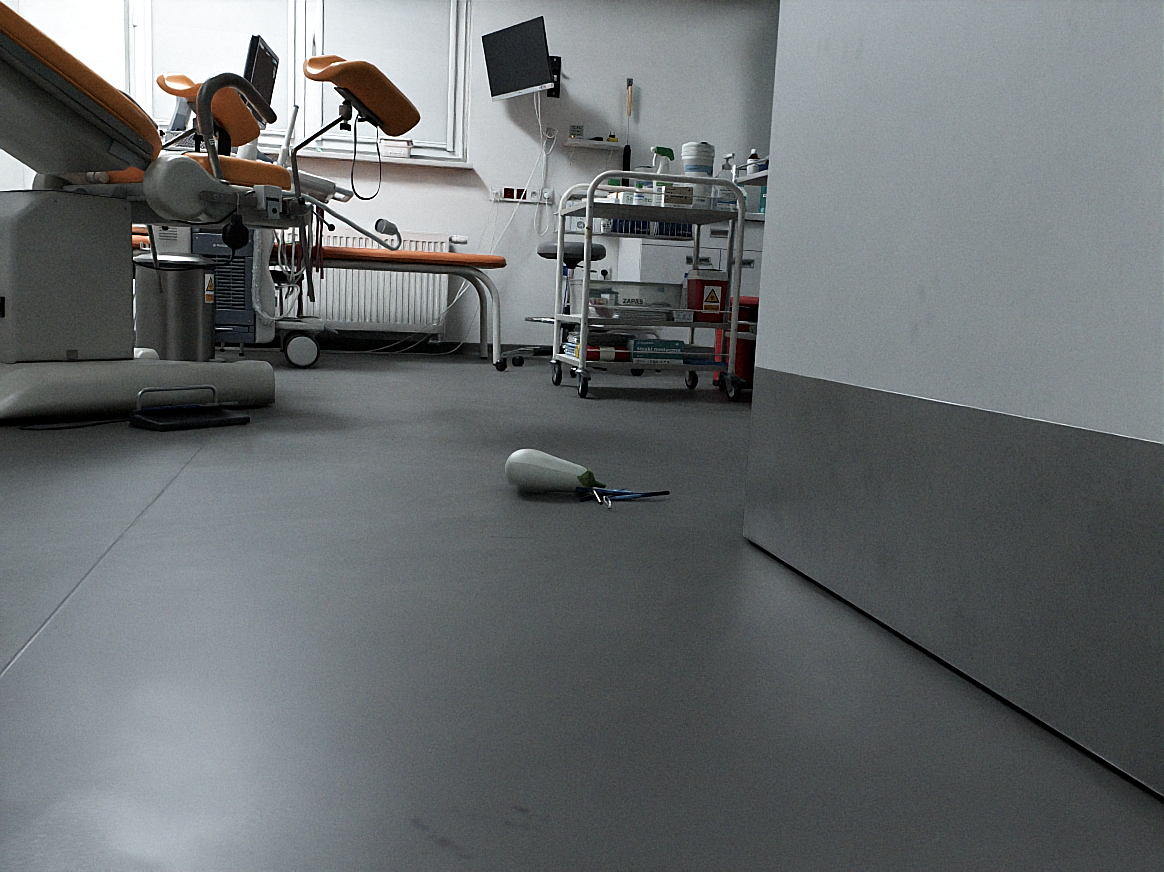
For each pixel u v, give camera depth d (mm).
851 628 1112
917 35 1062
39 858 605
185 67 5296
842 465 1203
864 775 761
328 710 833
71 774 707
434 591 1176
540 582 1234
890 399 1100
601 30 5662
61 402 2359
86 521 1436
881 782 751
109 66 5143
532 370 4766
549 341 5844
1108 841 682
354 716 823
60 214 2487
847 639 1074
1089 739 804
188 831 641
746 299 4239
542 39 5016
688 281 3763
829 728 843
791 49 1362
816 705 891
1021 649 885
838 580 1209
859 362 1170
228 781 707
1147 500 750
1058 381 846
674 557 1385
